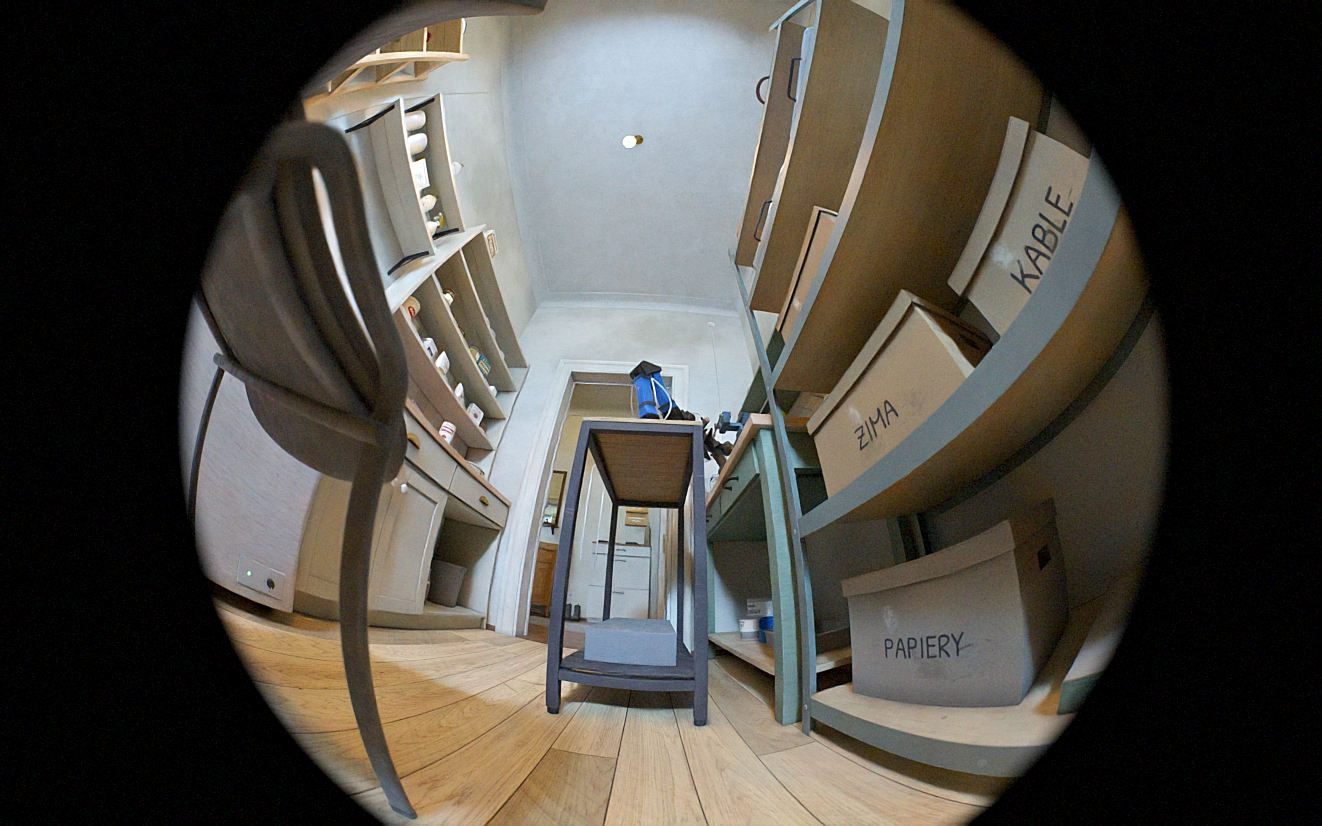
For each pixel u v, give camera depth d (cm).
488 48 59.7
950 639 21.1
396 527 71.0
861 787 11.4
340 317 10.4
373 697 7.0
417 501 85.2
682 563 140.0
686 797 17.9
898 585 34.9
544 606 293.9
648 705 58.8
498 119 122.7
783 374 83.8
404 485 75.3
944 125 20.0
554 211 218.8
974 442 31.4
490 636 108.2
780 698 45.4
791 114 73.1
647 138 169.1
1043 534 18.0
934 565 28.9
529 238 236.9
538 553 299.8
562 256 259.8
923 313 36.5
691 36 89.9
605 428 93.3
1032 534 17.3
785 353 75.6
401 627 61.8
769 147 88.0
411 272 99.6
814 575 127.6
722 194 210.8
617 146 173.7
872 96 38.2
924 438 28.6
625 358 259.3
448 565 115.5
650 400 122.4
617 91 131.7
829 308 63.5
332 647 19.5
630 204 219.8
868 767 15.5
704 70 116.9
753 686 72.9
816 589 122.8
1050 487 25.7
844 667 72.9
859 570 94.5
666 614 148.8
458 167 100.0
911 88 16.9
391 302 83.6
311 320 7.9
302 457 16.5
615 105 142.3
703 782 21.9
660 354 265.9
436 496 97.3
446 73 49.8
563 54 94.6
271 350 7.8
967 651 17.2
